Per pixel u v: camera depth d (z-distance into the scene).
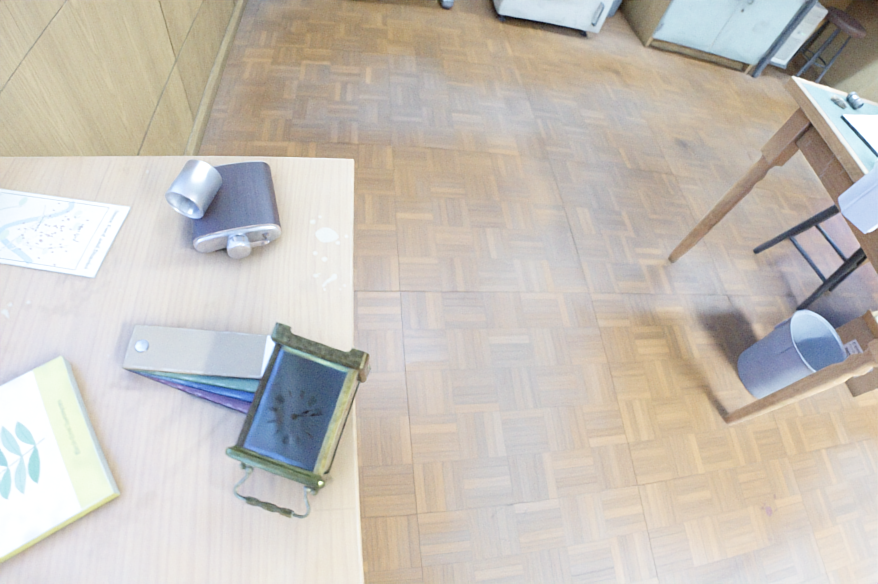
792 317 1.290
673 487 1.233
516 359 1.330
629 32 2.583
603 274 1.556
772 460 1.341
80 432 0.353
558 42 2.303
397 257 1.414
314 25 1.946
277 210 0.503
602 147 1.909
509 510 1.119
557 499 1.156
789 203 2.068
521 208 1.622
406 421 1.178
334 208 0.542
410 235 1.464
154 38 1.061
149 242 0.470
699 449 1.308
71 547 0.322
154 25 1.052
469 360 1.298
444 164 1.650
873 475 1.396
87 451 0.348
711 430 1.349
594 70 2.233
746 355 1.462
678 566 1.124
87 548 0.325
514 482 1.157
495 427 1.219
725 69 2.665
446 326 1.335
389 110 1.740
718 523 1.205
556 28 2.384
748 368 1.432
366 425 1.152
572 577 1.065
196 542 0.348
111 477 0.351
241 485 0.378
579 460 1.220
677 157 2.010
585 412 1.293
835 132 0.933
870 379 1.479
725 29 2.397
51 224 0.451
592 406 1.307
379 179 1.553
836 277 1.550
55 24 0.663
